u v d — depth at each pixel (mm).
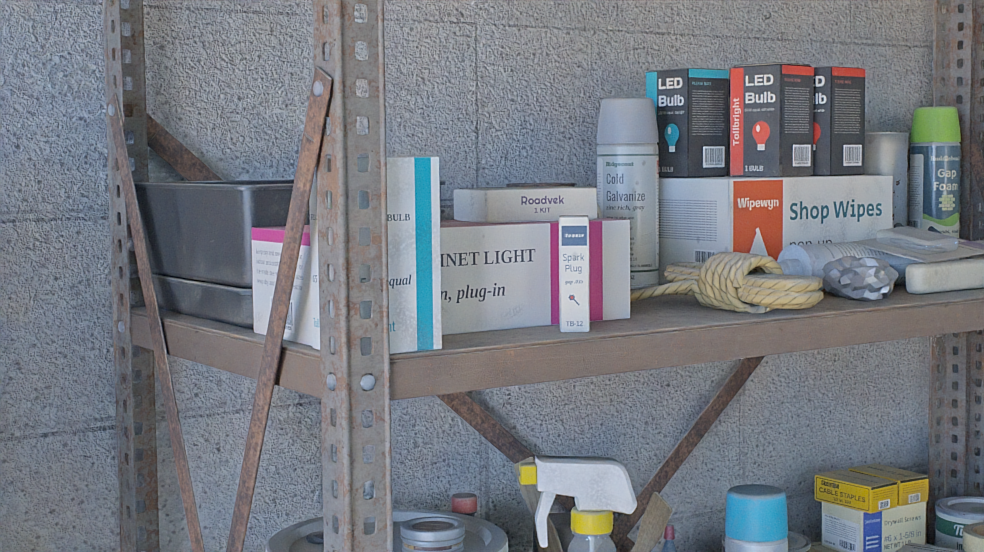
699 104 1546
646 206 1495
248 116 1449
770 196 1488
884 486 1811
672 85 1551
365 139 981
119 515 1373
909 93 2013
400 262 1016
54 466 1359
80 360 1367
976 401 2099
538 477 1176
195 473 1440
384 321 998
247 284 1165
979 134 2047
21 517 1344
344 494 988
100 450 1383
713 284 1264
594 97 1698
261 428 1087
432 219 1028
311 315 1062
